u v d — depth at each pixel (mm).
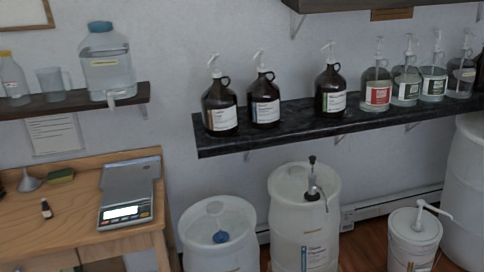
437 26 2335
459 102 2177
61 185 1852
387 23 2218
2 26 1629
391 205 2712
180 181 2194
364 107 2077
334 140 2418
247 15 1946
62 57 1755
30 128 1823
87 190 1818
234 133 1855
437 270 2393
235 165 2268
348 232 2685
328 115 1987
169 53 1898
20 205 1722
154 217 1654
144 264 2029
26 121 1805
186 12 1848
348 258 2478
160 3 1796
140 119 1981
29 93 1676
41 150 1878
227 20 1924
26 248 1496
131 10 1769
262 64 1827
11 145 1833
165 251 1706
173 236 2252
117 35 1792
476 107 2203
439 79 2117
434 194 2810
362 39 2207
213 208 1930
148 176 1916
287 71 2137
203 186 2255
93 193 1798
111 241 1612
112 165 1985
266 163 2331
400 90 2083
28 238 1543
